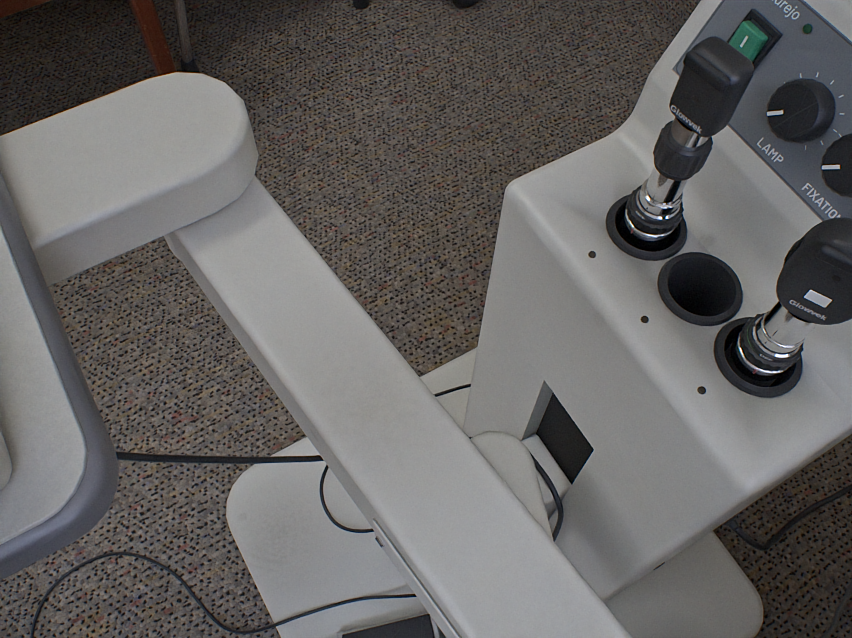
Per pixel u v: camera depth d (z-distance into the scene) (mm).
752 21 436
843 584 1087
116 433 1170
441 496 388
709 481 445
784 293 384
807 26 412
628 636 360
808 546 1111
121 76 1516
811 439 429
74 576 1071
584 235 490
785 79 428
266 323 432
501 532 381
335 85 1515
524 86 1524
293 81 1518
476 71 1540
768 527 1123
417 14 1615
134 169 426
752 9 431
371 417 407
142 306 1274
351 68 1537
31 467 315
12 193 417
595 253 482
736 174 463
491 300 629
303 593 1029
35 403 328
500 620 361
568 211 499
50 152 431
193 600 1060
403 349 1247
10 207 388
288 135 1452
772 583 1086
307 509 1082
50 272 425
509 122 1479
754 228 468
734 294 470
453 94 1510
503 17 1616
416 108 1491
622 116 1493
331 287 444
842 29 401
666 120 497
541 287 531
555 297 518
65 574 1067
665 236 478
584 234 491
